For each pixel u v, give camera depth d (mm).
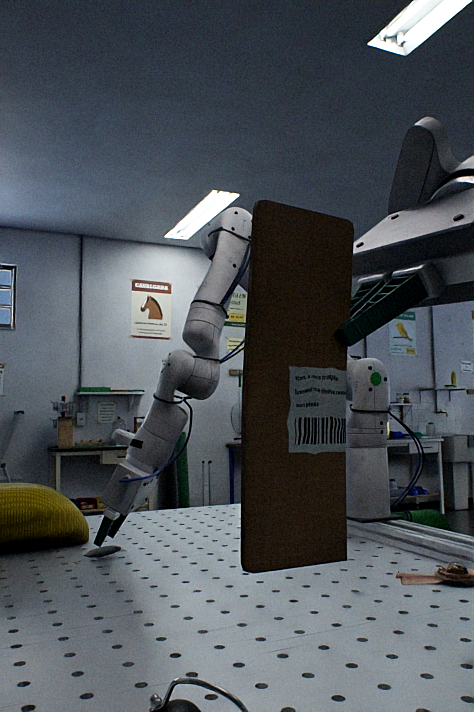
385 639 648
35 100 3316
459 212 370
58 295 5622
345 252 370
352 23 2706
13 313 5491
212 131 3710
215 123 3609
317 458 352
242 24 2701
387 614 728
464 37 2820
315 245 358
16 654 623
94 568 975
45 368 5506
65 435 5096
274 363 341
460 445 6816
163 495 5688
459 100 3389
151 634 674
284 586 854
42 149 3919
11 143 3827
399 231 411
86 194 4719
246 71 3070
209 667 583
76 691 536
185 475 5774
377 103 3407
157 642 650
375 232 448
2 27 2694
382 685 541
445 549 977
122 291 5882
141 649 631
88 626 703
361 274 432
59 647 640
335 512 355
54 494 1135
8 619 741
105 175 4356
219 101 3358
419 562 979
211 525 1342
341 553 354
